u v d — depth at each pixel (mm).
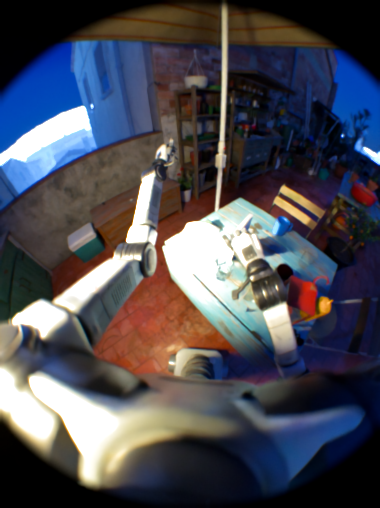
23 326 89
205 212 2048
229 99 1529
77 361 77
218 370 791
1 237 787
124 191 1750
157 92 1100
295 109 2684
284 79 1706
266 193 2366
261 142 2034
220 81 1287
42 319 111
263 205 2140
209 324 1181
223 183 2569
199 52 865
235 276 636
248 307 550
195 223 793
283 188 992
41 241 1272
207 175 2234
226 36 284
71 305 155
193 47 785
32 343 80
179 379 185
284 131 2707
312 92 2471
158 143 1599
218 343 1083
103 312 201
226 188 2452
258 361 569
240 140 1811
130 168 1597
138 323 1194
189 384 155
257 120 2236
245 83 1469
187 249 734
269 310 295
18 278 819
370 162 4014
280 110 2286
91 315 171
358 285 1230
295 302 369
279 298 279
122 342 1088
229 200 2219
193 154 1783
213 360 825
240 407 73
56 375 55
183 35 455
